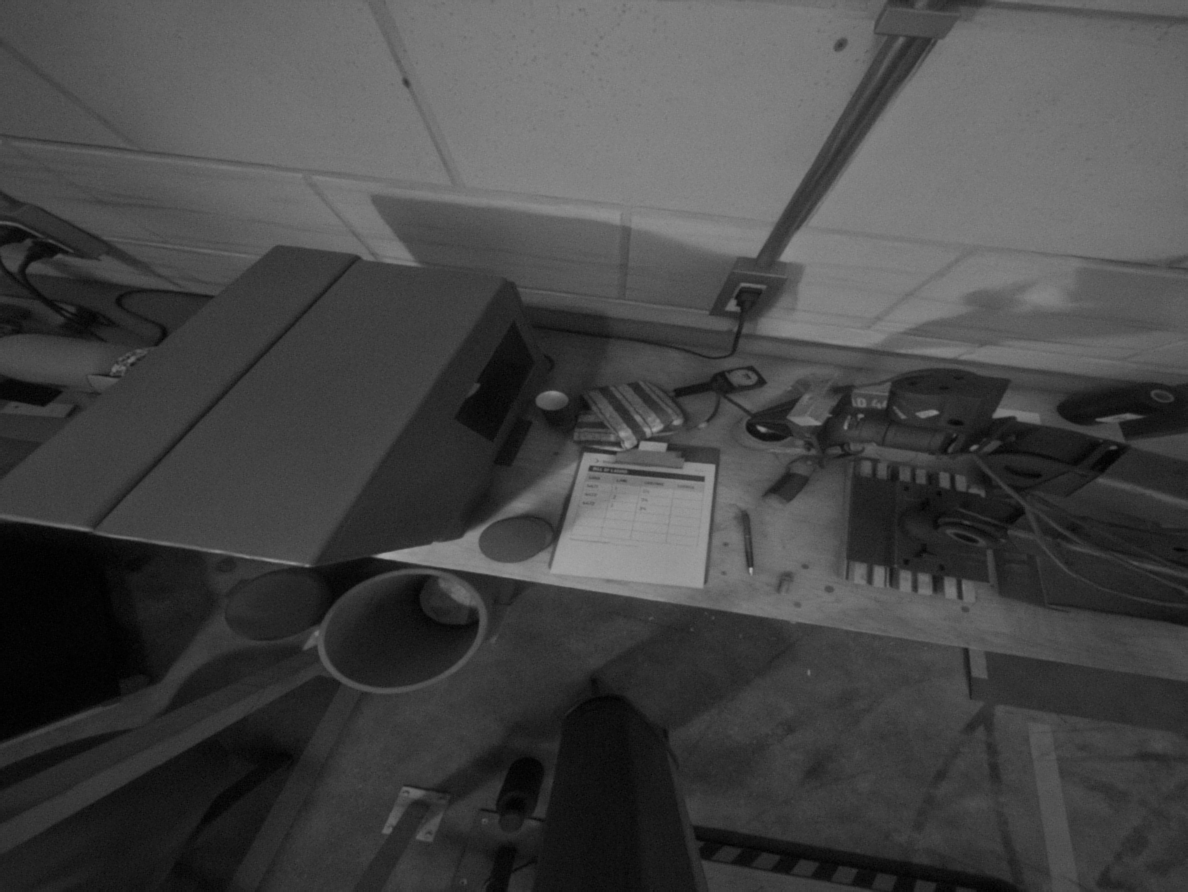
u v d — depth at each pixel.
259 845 0.991
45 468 0.291
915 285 0.506
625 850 0.572
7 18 0.337
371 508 0.308
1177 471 0.260
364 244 0.595
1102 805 1.078
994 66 0.273
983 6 0.247
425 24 0.298
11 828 0.524
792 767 1.097
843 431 0.400
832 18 0.261
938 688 1.199
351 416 0.319
